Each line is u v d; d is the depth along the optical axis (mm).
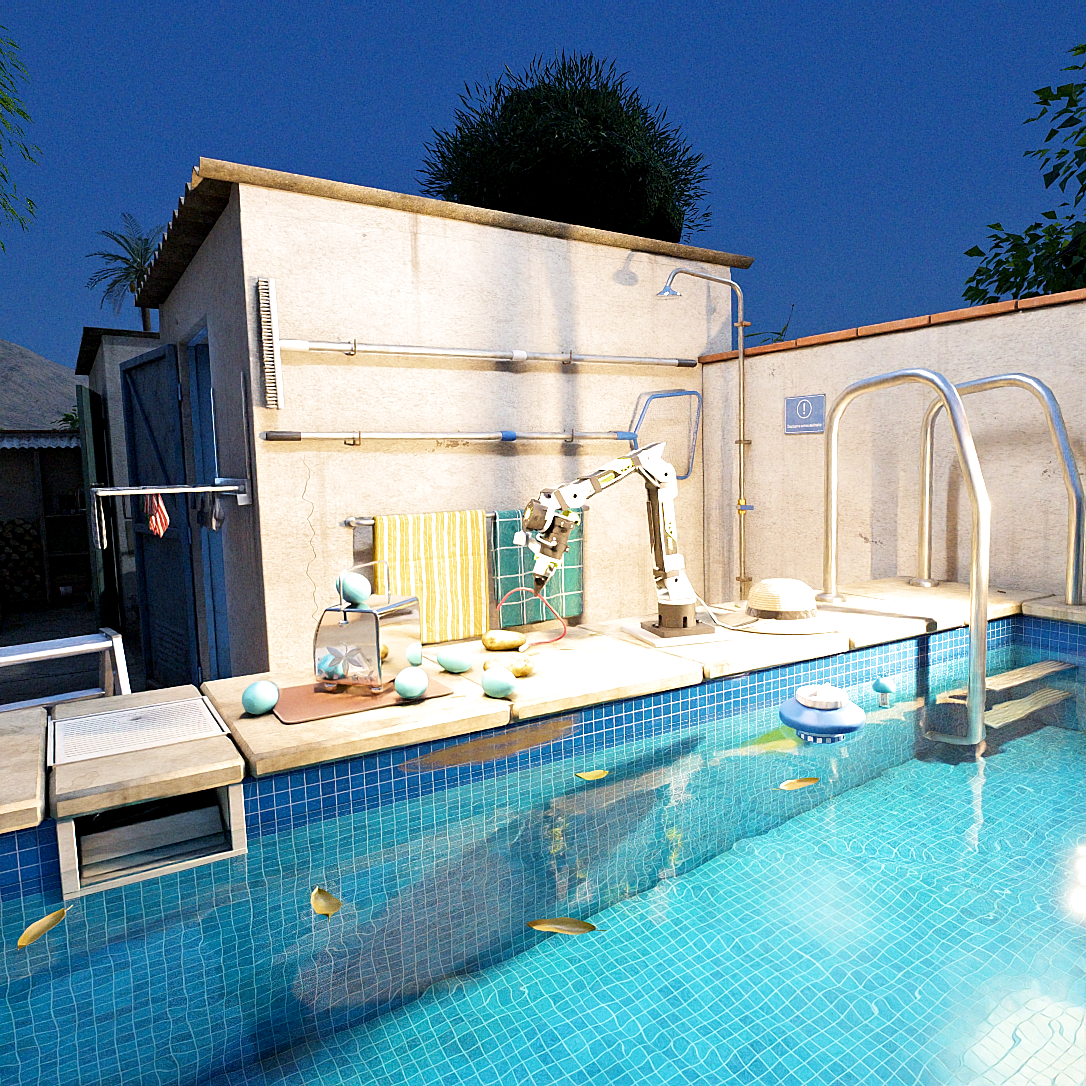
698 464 3833
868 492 3067
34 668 5702
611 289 3510
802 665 1959
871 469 3047
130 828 1287
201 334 3896
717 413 3725
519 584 3263
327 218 2878
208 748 1334
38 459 8194
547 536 1911
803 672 1963
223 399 3240
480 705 1524
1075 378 2419
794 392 3332
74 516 8869
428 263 3077
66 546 8575
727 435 3682
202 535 4349
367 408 2997
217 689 1685
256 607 2988
